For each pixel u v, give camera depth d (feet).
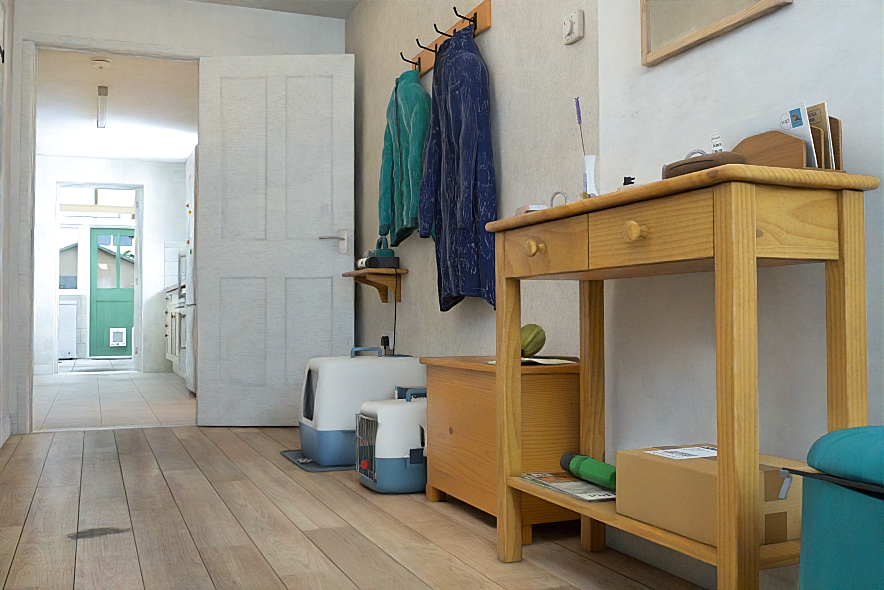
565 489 6.010
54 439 13.537
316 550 7.018
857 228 4.607
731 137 5.157
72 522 7.965
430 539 7.362
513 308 6.709
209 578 6.247
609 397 7.186
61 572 6.375
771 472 4.619
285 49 16.063
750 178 4.276
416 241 12.796
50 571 6.397
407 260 13.153
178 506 8.675
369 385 11.202
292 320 15.135
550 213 5.864
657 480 4.999
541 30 9.273
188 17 15.414
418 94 11.962
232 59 15.294
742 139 5.073
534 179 9.404
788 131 4.723
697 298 6.148
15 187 14.276
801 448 5.223
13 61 14.313
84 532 7.576
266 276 15.161
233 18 15.716
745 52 5.697
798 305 5.258
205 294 15.184
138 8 15.094
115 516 8.216
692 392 6.191
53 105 22.861
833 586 3.288
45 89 21.257
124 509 8.523
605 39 7.271
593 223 5.502
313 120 15.226
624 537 6.875
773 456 5.092
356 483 9.910
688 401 6.231
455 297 10.924
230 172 15.247
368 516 8.233
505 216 10.057
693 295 6.189
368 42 15.102
